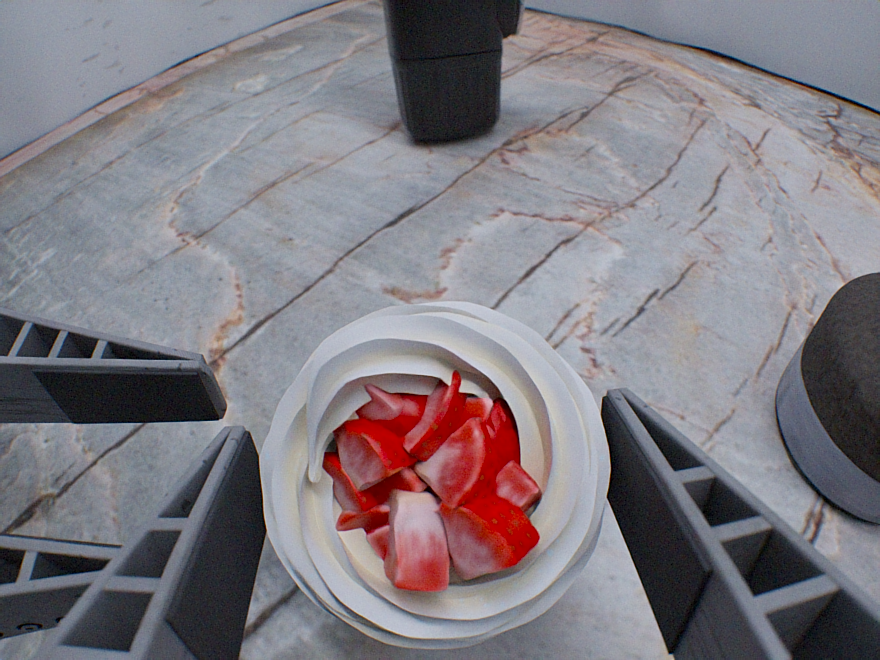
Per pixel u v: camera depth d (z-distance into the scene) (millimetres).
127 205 298
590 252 233
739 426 168
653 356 192
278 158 315
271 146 328
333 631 134
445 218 257
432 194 272
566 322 206
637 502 78
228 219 273
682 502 64
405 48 254
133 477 169
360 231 255
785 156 288
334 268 237
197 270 245
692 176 273
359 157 306
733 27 401
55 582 67
